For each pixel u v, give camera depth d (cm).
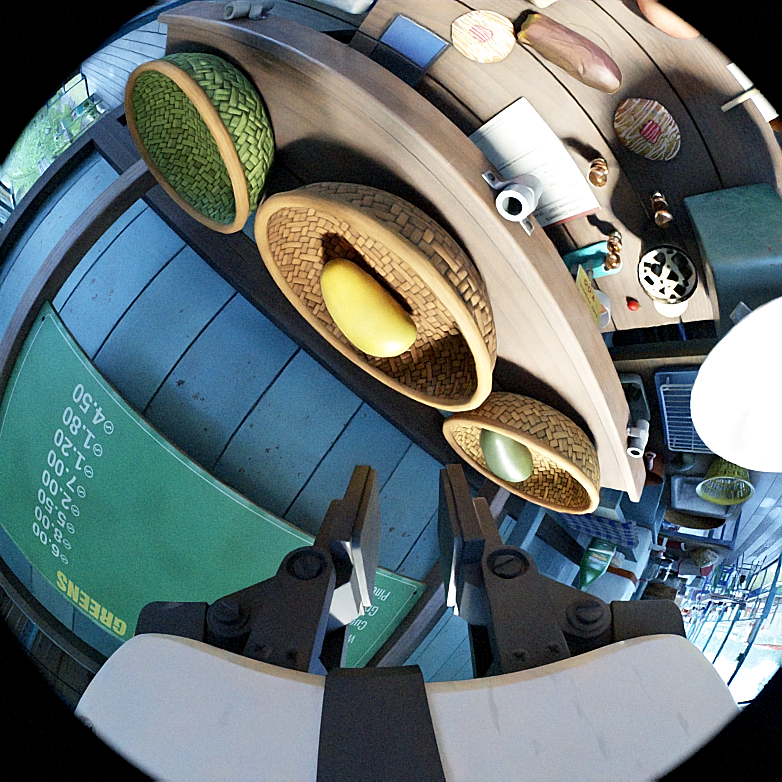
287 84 9.6
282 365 43.9
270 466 42.6
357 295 21.5
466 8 11.0
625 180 24.7
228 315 39.2
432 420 53.0
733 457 16.5
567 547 84.1
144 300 31.3
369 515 7.5
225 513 25.5
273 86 9.9
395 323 23.1
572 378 20.7
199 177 19.3
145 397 32.1
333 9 35.2
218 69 6.4
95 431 17.7
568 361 19.5
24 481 9.5
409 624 35.4
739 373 14.7
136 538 19.3
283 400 44.0
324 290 21.4
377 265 22.6
